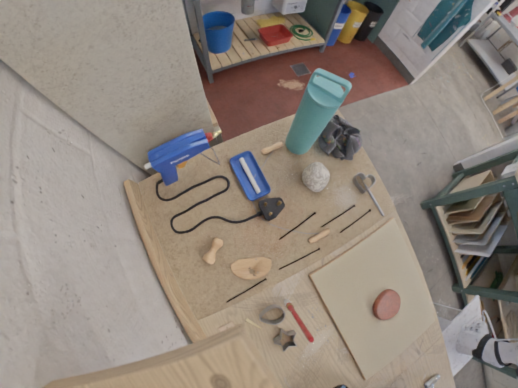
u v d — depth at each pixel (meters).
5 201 0.129
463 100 1.918
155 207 0.486
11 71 0.155
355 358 0.427
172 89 0.394
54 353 0.112
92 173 0.342
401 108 1.708
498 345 0.410
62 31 0.160
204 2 1.299
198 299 0.446
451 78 1.993
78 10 0.152
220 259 0.473
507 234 1.188
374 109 1.661
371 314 0.458
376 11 1.581
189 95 0.440
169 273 0.438
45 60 0.175
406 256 0.501
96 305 0.209
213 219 0.493
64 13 0.143
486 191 0.876
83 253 0.234
